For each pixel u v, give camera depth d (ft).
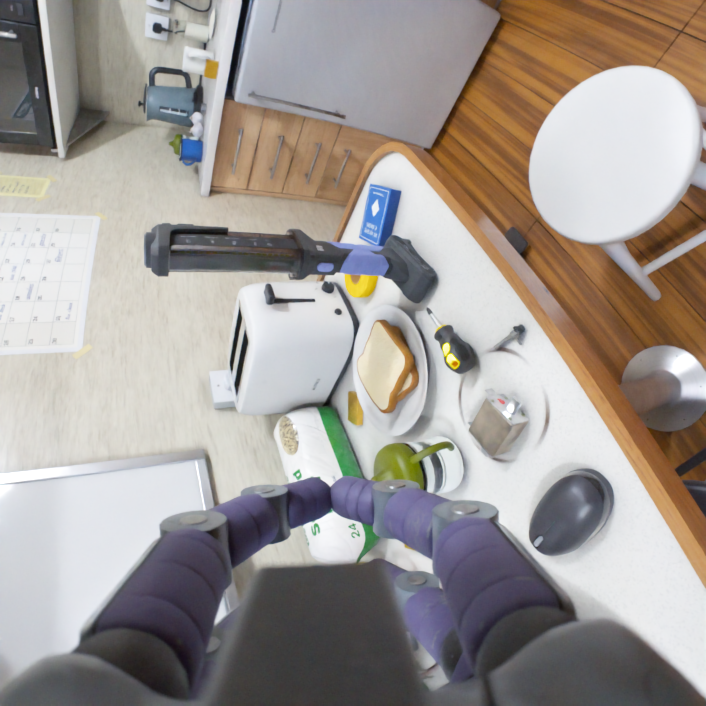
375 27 3.293
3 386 2.162
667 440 2.696
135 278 3.150
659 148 1.493
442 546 0.325
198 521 0.347
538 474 1.214
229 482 2.438
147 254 1.147
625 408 0.989
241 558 0.371
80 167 3.786
